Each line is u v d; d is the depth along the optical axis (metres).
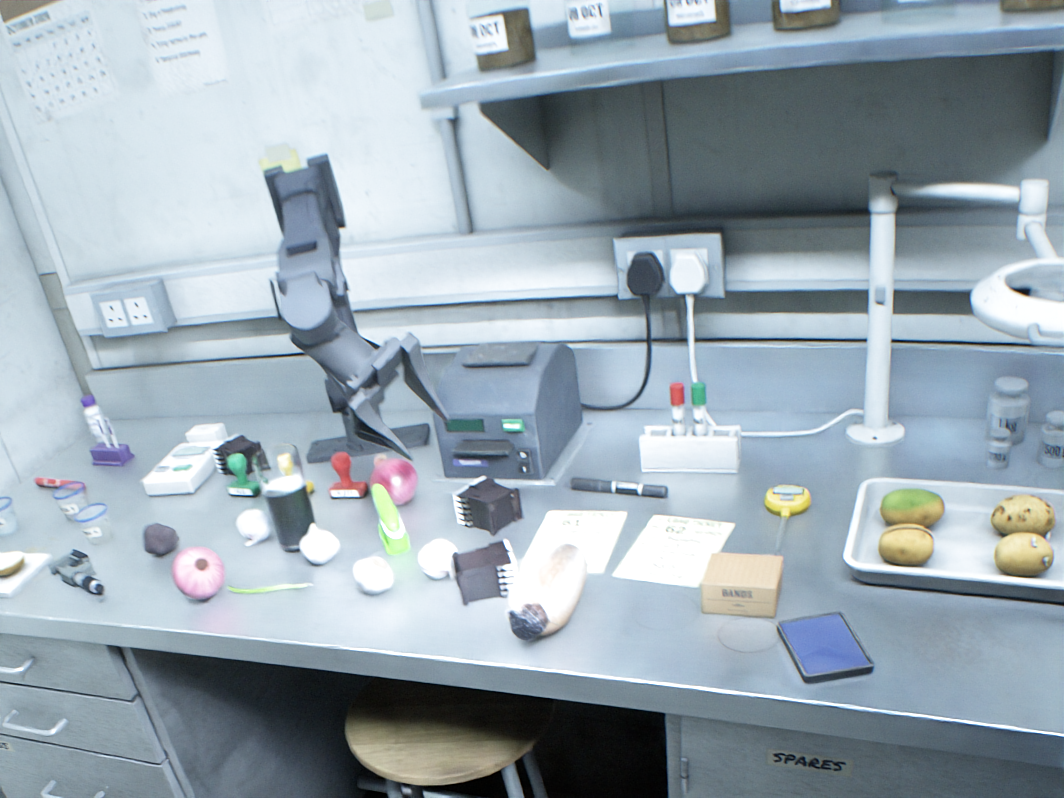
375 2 1.324
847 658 0.994
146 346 1.942
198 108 1.555
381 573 1.279
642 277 1.335
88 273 1.883
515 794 1.535
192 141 1.601
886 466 1.264
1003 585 1.006
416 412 1.723
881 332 1.226
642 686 1.064
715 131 1.249
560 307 1.522
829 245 1.247
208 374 1.881
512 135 1.263
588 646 1.126
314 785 2.034
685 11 1.039
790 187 1.252
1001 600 1.018
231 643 1.328
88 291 1.868
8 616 1.527
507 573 1.213
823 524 1.198
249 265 1.679
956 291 1.236
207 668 1.684
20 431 1.982
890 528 1.094
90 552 1.613
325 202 1.335
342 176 1.533
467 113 1.381
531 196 1.424
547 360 1.388
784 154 1.228
